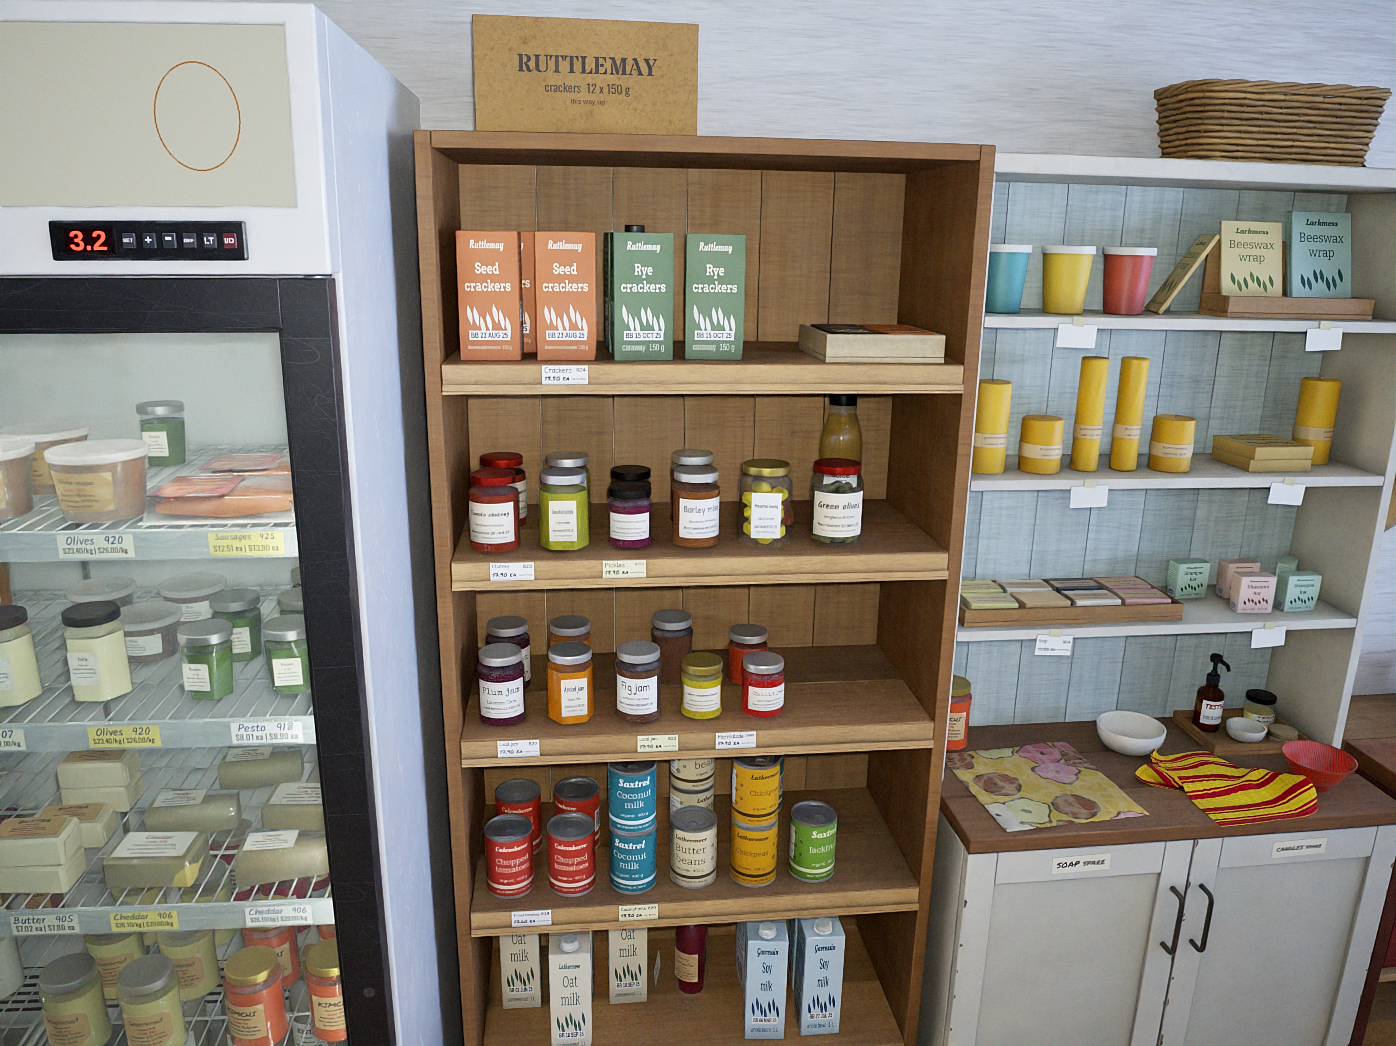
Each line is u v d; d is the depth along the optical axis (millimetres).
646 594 1851
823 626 1907
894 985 1841
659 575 1499
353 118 1118
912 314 1692
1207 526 1943
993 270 1624
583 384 1407
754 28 1642
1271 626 1782
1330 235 1720
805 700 1687
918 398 1670
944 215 1536
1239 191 1780
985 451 1685
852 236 1724
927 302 1619
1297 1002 1807
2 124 947
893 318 1769
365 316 1176
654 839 1664
